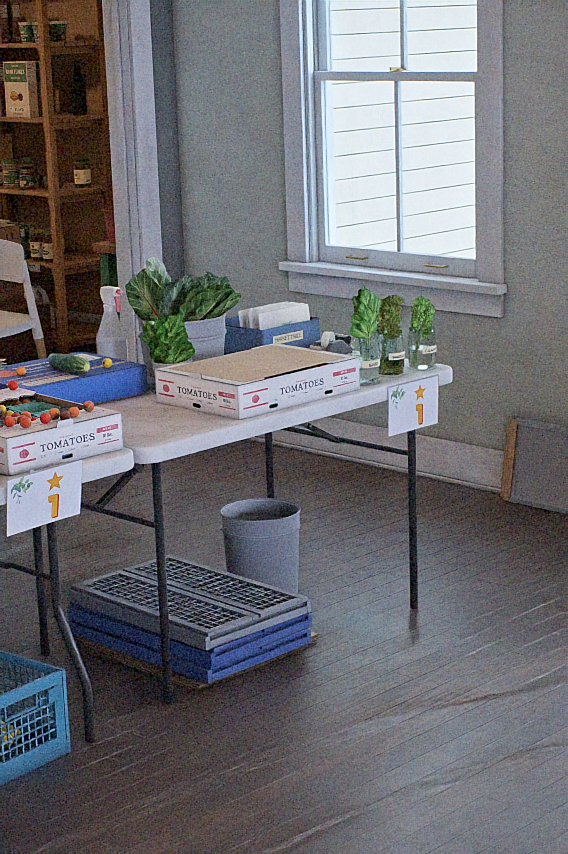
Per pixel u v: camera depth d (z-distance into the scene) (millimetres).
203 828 3870
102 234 9377
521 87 6009
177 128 7298
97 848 3794
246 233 7128
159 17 7140
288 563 5309
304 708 4510
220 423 4474
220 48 7027
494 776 4079
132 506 6398
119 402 4751
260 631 4742
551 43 5886
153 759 4235
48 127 8846
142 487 6648
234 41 6962
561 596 5285
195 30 7110
